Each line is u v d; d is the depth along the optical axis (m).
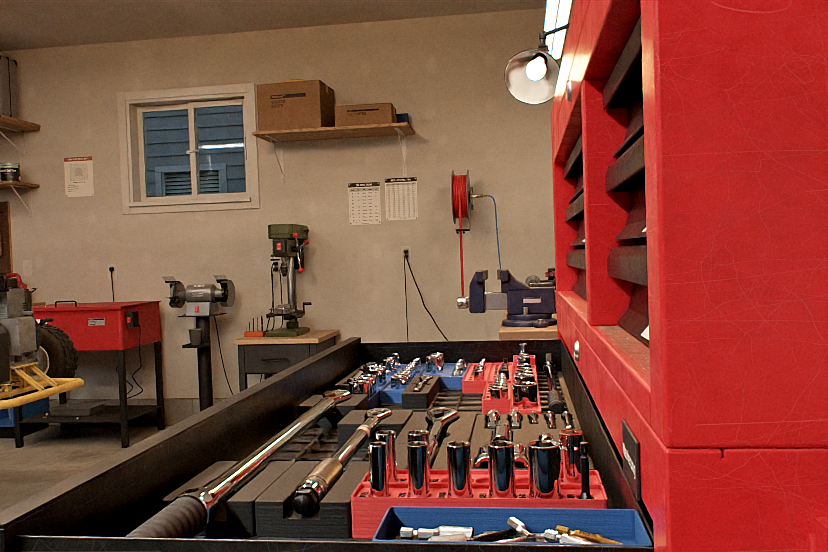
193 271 5.272
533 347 1.488
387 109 4.700
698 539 0.376
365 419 0.990
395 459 0.687
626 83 0.761
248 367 4.668
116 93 5.307
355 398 1.100
